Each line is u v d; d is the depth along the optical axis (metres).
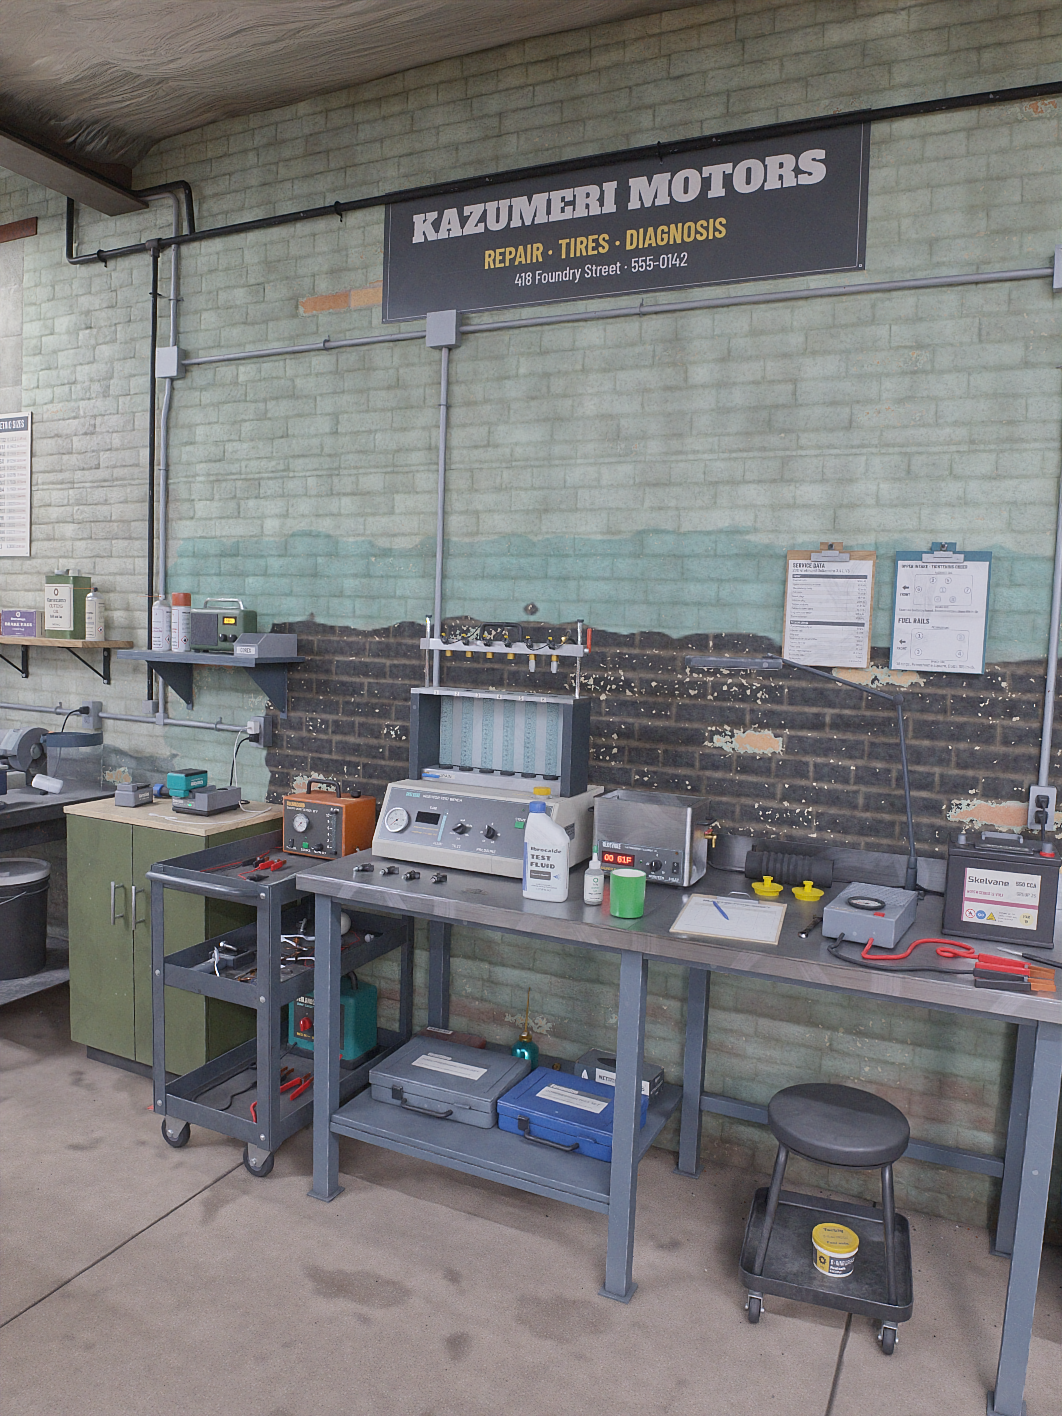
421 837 2.621
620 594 2.858
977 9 2.352
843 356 2.551
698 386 2.722
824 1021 2.682
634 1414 1.890
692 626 2.772
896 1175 2.622
